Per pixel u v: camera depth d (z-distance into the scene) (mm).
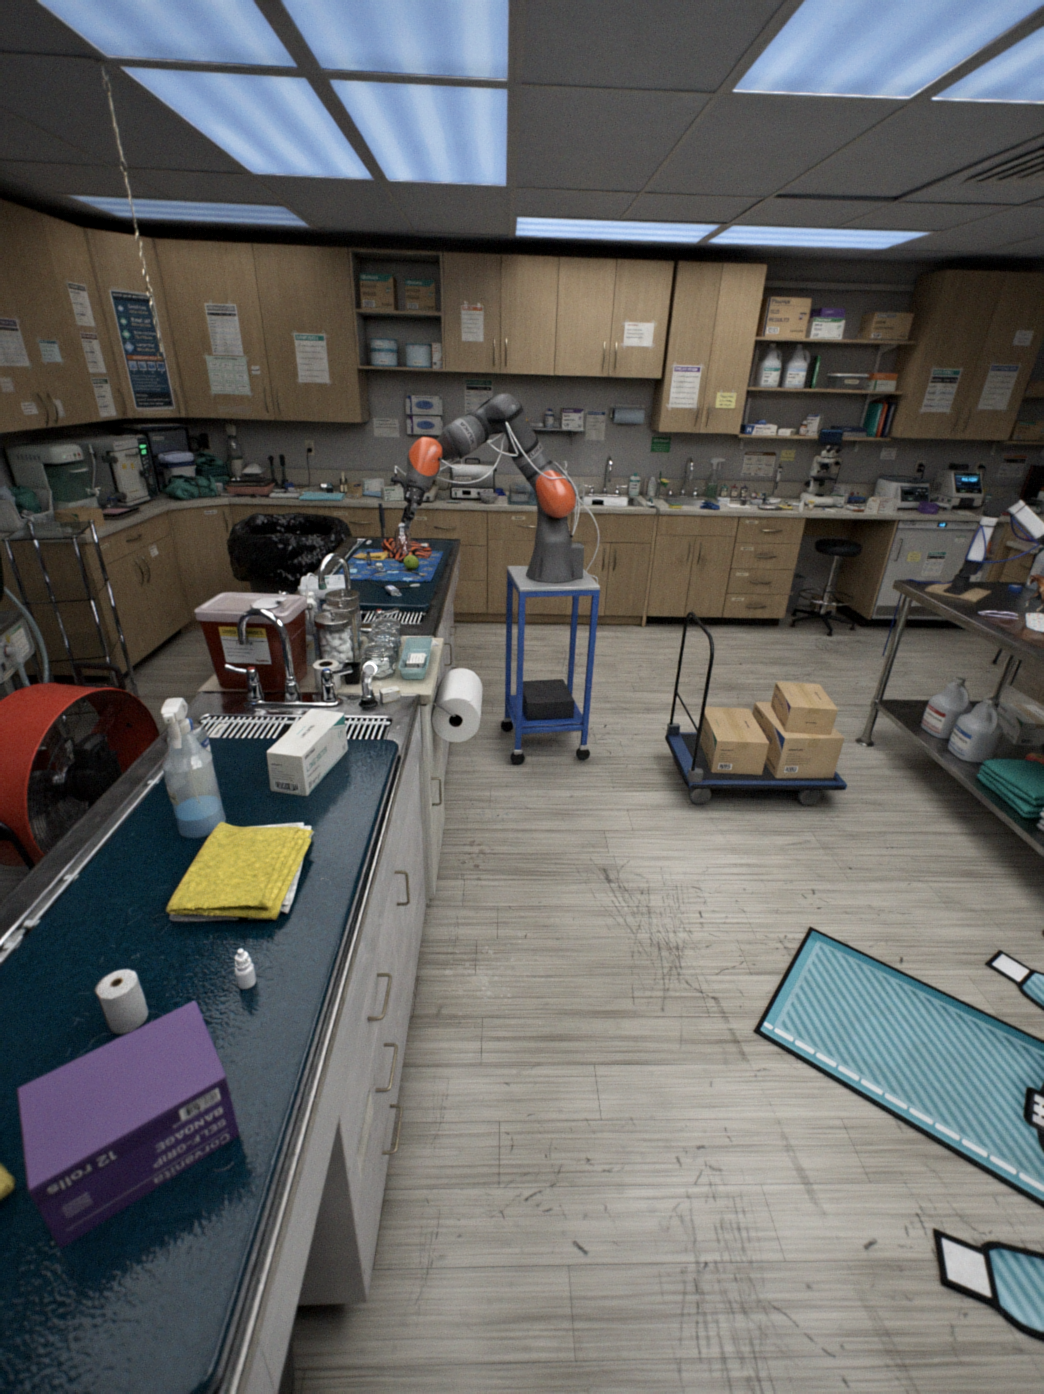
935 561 4982
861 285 4674
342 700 1854
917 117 2160
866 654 4754
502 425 2656
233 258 4241
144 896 1122
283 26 1692
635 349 4537
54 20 1719
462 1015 1996
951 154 2519
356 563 3048
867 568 5202
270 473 5121
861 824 2921
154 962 1000
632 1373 1301
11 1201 716
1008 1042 1968
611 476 5224
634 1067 1864
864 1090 1821
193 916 1075
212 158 2823
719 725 3027
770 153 2524
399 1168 1613
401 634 2223
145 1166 708
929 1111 1774
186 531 4491
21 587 3069
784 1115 1757
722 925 2356
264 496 4644
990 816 3006
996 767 2713
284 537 3479
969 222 3494
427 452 2538
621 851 2704
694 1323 1371
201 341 4442
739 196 3109
